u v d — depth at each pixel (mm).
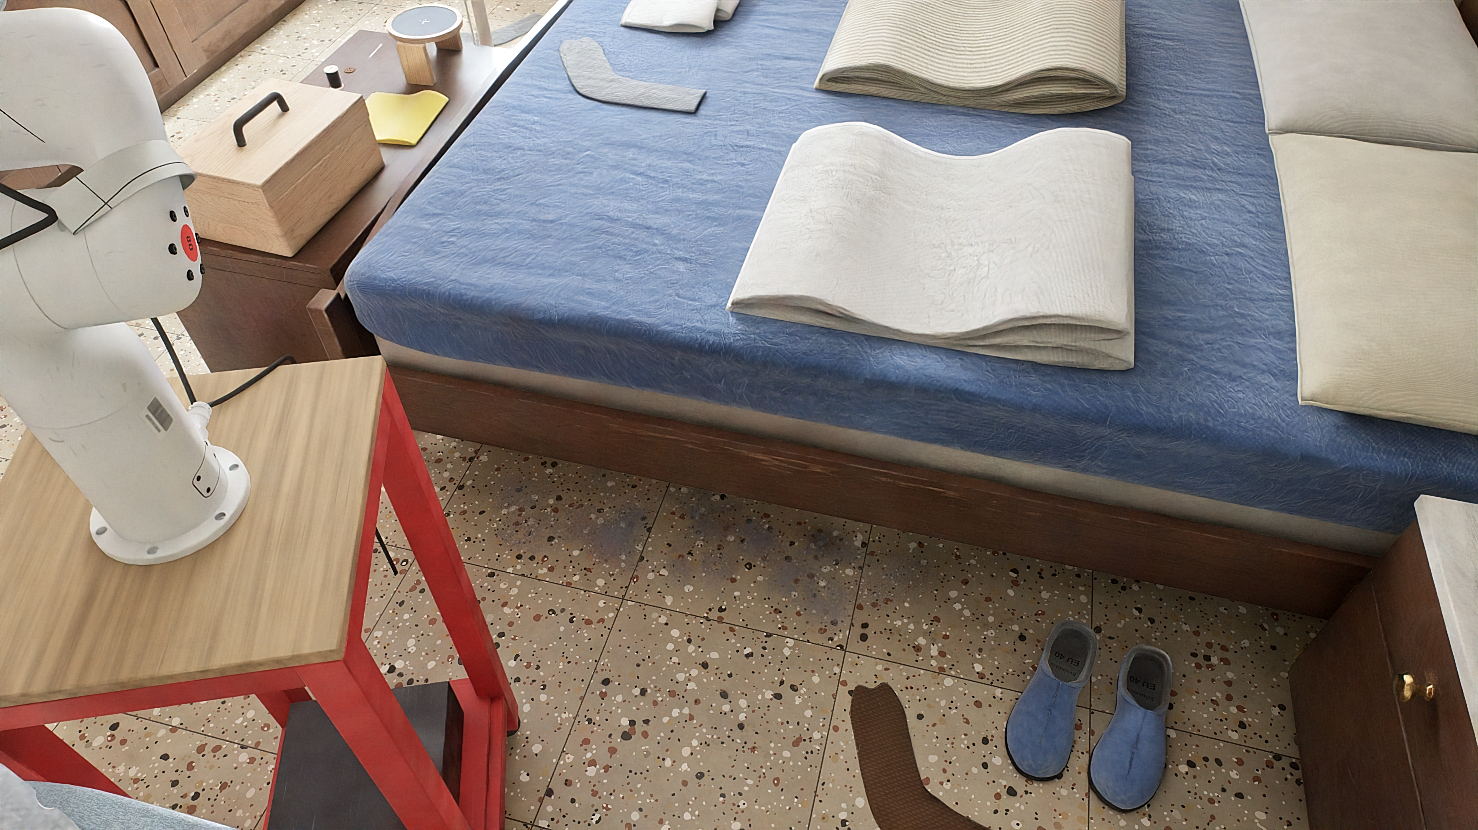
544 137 1800
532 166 1736
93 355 709
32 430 729
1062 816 1462
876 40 1898
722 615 1700
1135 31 2049
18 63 602
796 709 1580
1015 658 1638
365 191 1828
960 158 1695
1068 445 1376
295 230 1686
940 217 1577
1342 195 1458
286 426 926
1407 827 1095
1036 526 1467
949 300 1438
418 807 994
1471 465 1244
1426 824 1062
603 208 1648
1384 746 1171
